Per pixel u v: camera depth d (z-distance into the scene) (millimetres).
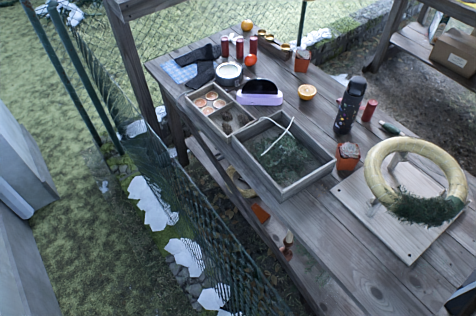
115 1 1196
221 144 1257
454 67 2280
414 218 881
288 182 1099
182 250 1607
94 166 2221
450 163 973
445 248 974
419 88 2637
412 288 905
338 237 1009
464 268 933
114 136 1869
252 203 1785
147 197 1799
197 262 1503
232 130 1265
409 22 3263
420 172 1138
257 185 1134
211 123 1280
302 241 1016
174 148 2296
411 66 2817
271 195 1108
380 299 891
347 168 1153
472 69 2188
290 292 1679
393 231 1003
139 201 1793
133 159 1863
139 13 1253
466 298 1299
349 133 1276
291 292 1679
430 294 892
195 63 1582
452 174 955
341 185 1113
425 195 1079
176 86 1480
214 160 1527
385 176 1132
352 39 2921
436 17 2476
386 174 1137
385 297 893
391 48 2792
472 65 2175
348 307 1443
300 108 1371
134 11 1236
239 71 1456
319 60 2811
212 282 1490
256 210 1740
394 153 1102
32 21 1383
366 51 2960
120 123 1490
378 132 1275
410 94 2594
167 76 1526
